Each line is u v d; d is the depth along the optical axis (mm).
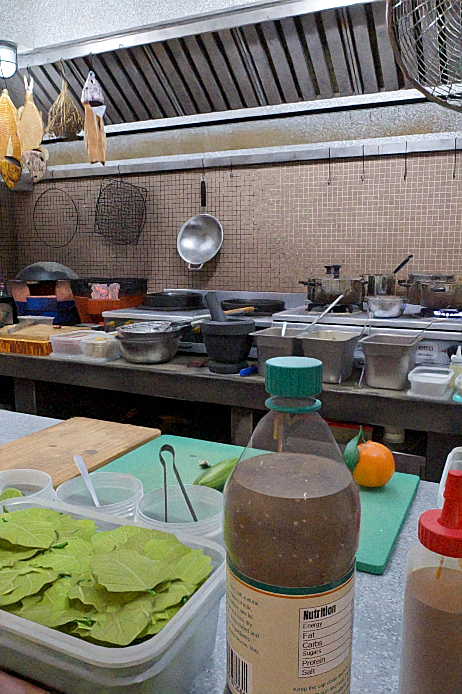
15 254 3607
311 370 314
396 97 2385
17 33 2772
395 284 2513
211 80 2595
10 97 3052
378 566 605
